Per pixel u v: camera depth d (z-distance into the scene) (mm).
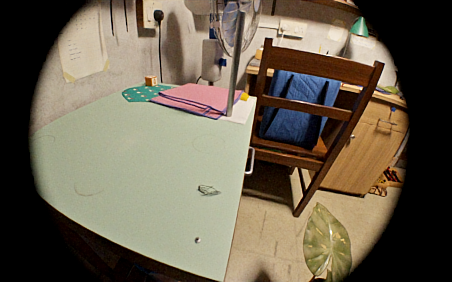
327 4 951
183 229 160
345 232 414
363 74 486
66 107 357
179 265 132
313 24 1078
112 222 157
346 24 1012
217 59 676
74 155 233
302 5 1033
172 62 813
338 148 661
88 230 147
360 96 536
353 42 1057
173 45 784
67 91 351
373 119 801
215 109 405
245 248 789
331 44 1111
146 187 200
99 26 385
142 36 562
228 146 289
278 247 799
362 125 834
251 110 438
